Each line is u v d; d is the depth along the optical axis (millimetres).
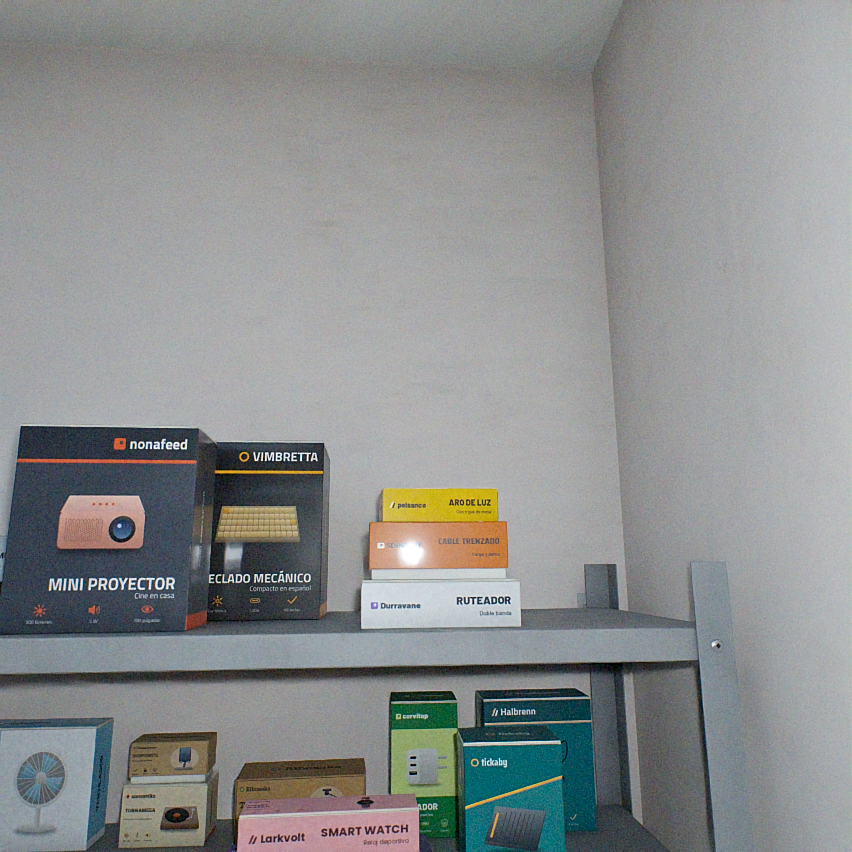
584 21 1069
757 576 658
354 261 1069
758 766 654
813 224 579
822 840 560
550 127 1149
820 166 570
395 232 1086
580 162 1140
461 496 685
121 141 1080
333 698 932
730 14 718
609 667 930
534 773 615
